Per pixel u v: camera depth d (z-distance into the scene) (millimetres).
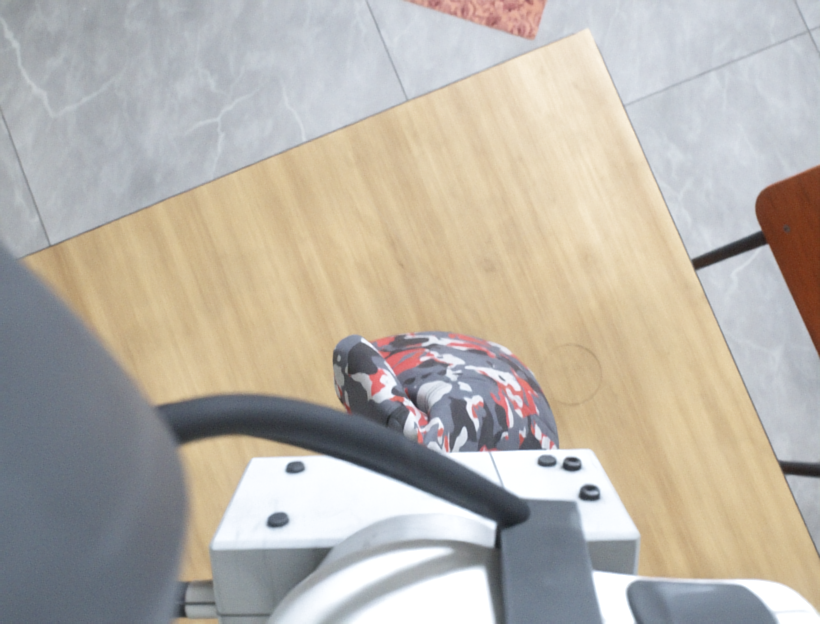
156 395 628
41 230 1418
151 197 1412
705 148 1368
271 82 1415
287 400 113
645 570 601
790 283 713
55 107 1432
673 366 610
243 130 1411
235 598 191
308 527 193
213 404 105
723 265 1353
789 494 599
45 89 1435
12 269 55
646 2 1390
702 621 144
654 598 148
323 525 194
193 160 1412
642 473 605
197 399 105
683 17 1385
